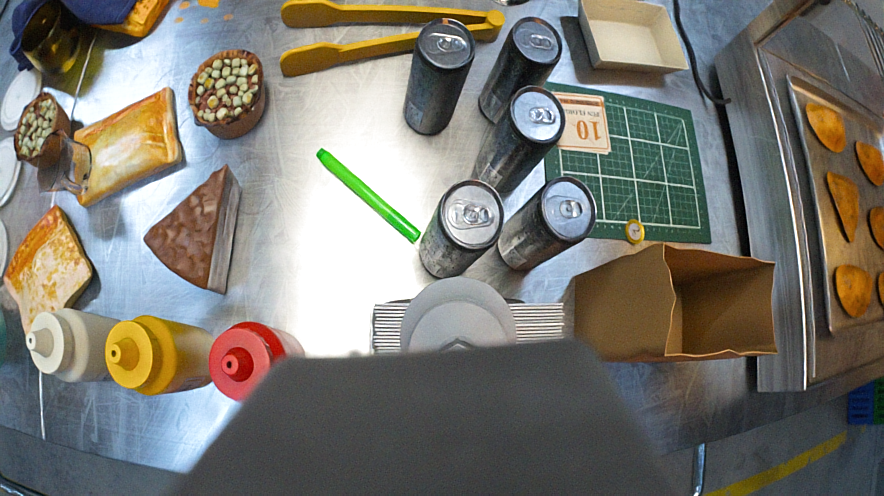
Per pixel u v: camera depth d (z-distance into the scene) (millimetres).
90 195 410
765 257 504
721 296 434
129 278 420
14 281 365
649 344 345
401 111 500
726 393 507
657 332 339
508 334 176
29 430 359
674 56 556
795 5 393
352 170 479
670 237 525
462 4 539
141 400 401
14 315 379
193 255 374
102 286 412
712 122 577
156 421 400
